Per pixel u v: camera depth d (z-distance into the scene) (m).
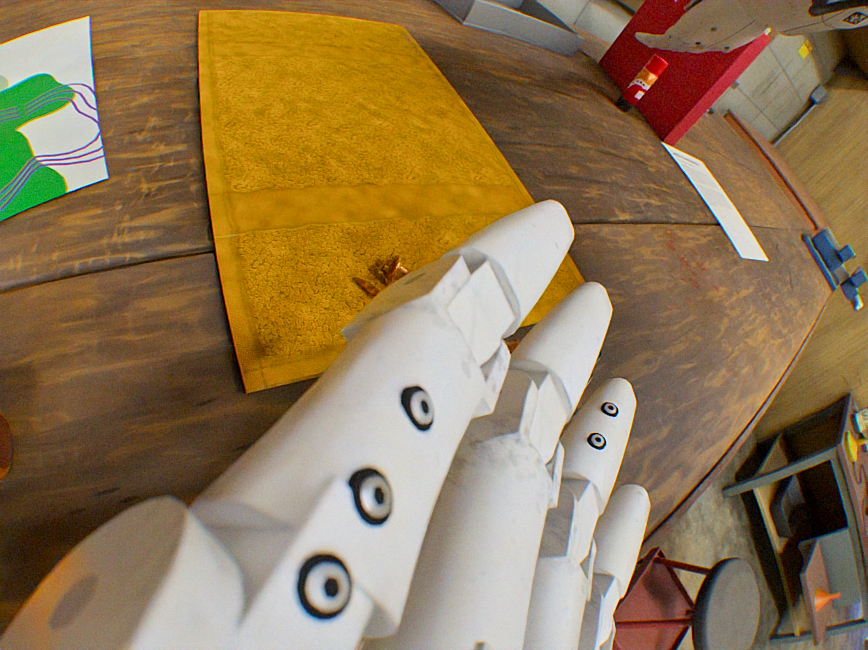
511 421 0.051
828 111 1.187
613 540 0.069
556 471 0.056
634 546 0.069
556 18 0.485
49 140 0.131
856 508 0.922
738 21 0.219
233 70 0.197
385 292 0.051
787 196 0.981
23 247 0.110
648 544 0.161
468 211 0.208
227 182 0.158
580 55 0.528
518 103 0.320
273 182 0.168
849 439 1.030
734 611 0.703
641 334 0.227
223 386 0.125
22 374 0.093
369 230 0.176
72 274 0.119
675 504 0.176
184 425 0.114
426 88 0.260
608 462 0.068
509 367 0.066
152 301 0.127
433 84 0.267
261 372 0.128
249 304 0.138
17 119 0.126
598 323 0.076
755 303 0.346
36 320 0.103
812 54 0.925
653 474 0.179
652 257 0.280
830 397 1.439
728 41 0.260
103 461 0.097
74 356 0.106
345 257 0.164
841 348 1.375
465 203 0.211
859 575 0.853
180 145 0.164
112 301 0.120
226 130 0.172
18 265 0.106
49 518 0.079
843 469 0.994
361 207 0.180
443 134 0.236
